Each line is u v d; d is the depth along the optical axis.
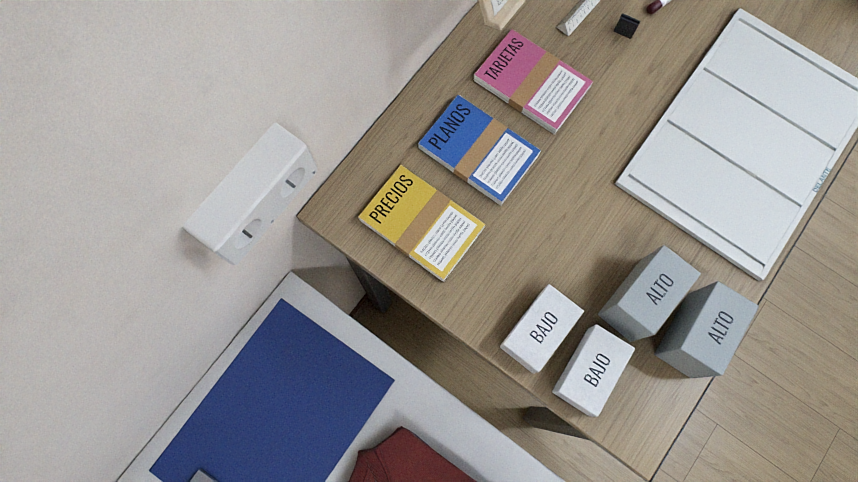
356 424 0.966
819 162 0.919
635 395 0.840
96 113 0.451
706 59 0.963
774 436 1.686
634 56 0.977
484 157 0.910
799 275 1.806
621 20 0.957
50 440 0.694
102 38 0.414
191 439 0.958
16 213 0.444
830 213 1.858
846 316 1.776
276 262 0.961
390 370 0.992
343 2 0.651
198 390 0.981
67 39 0.391
